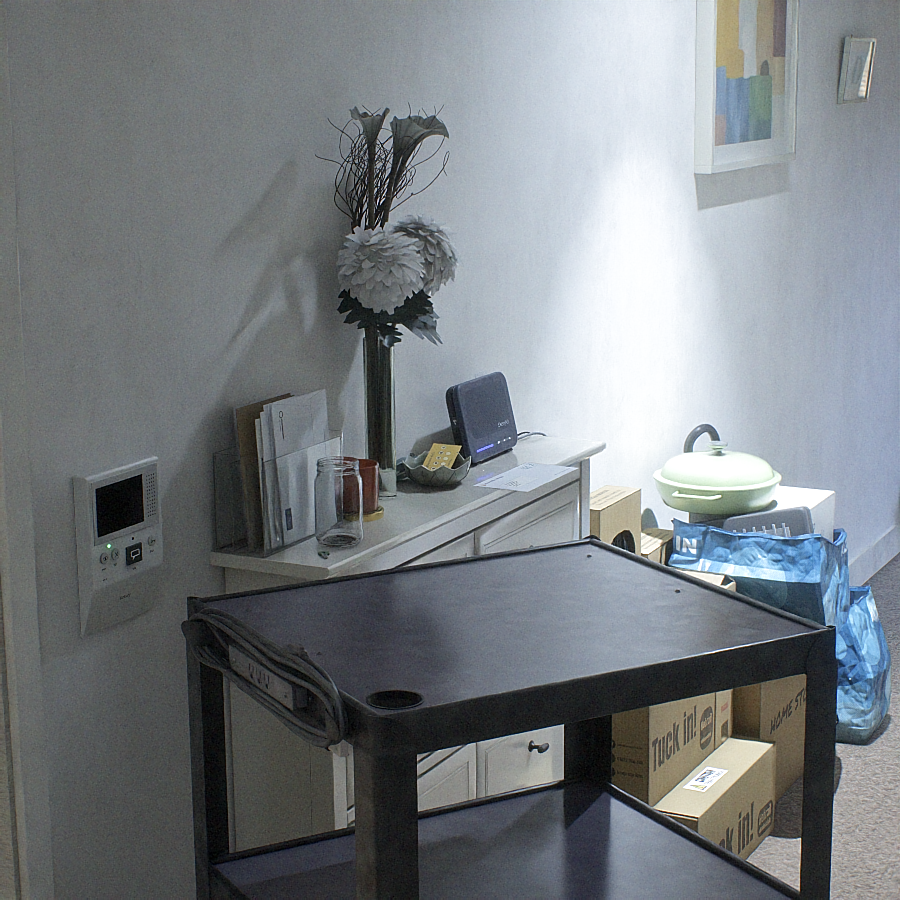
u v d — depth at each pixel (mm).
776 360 5506
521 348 4002
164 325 2894
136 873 2949
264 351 3143
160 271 2873
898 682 5488
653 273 4615
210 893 2652
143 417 2867
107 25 2711
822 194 5763
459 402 3625
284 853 2727
